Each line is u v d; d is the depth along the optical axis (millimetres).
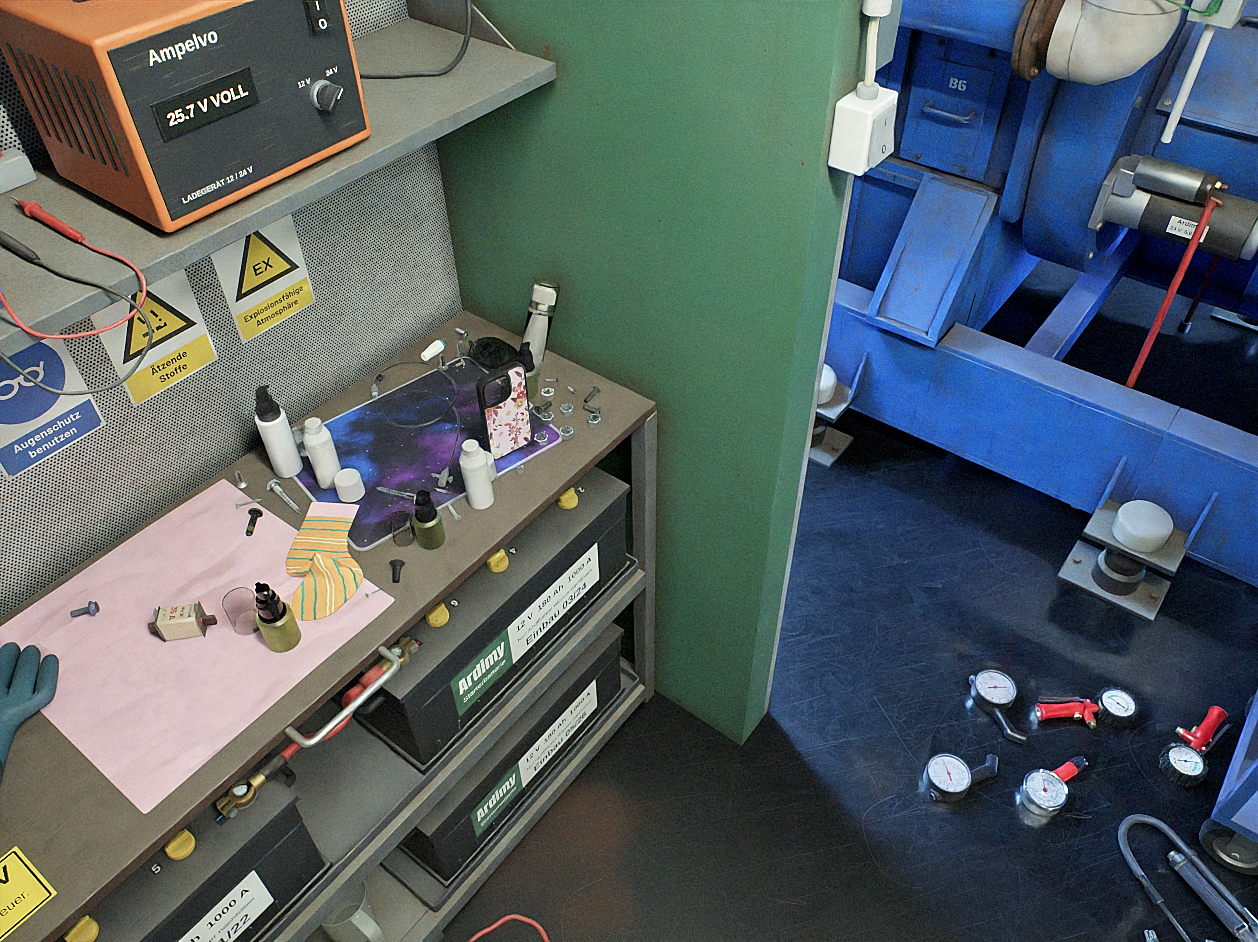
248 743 1090
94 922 1106
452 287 1663
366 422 1471
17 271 904
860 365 2457
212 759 1076
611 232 1365
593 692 1875
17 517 1204
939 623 2202
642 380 1511
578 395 1515
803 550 2361
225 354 1348
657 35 1130
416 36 1303
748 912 1752
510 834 1792
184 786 1053
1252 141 1919
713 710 1977
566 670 1789
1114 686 2080
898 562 2331
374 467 1401
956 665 2122
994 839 1843
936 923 1735
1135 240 2940
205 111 901
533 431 1453
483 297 1648
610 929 1733
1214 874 1792
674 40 1120
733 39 1072
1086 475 2247
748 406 1395
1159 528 2095
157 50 845
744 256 1240
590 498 1588
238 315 1337
